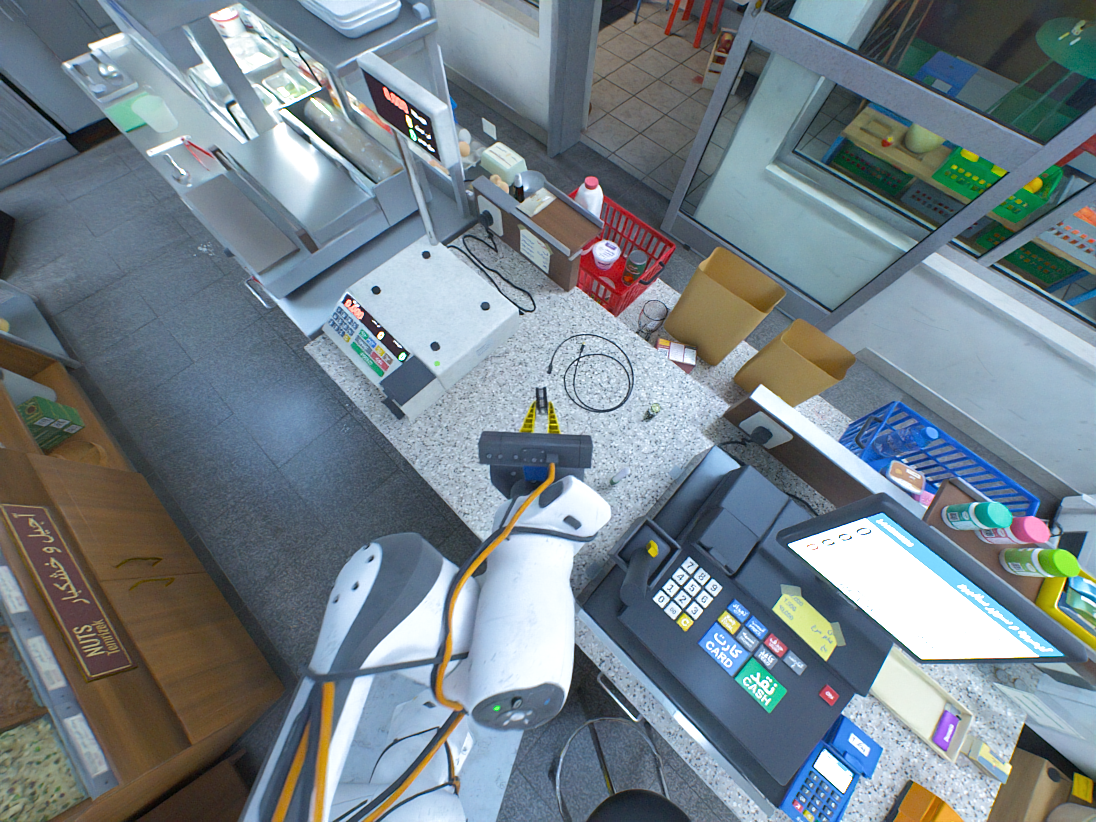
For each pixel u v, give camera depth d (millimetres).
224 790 1173
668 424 883
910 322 1713
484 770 765
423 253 912
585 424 878
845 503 793
